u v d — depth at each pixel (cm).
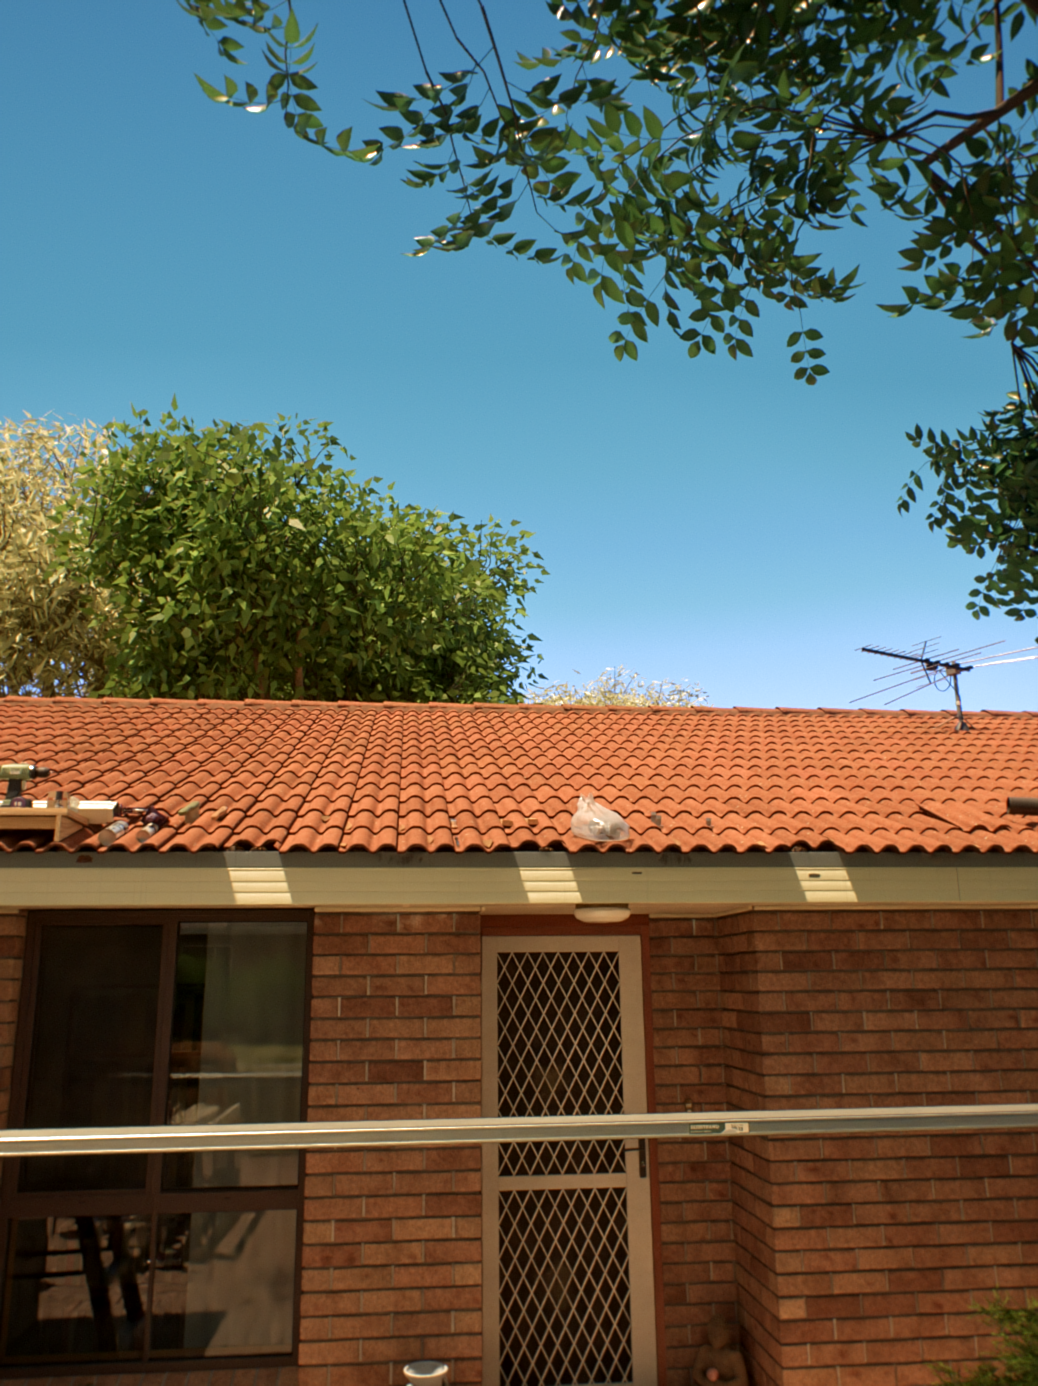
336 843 419.5
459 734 757.2
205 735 712.5
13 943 448.0
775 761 666.7
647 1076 517.6
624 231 291.0
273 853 418.4
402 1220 436.4
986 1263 454.5
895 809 524.8
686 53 327.2
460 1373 425.1
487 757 651.0
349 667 1649.3
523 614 1824.0
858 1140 461.7
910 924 487.4
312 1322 424.4
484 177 276.4
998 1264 455.7
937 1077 471.7
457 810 492.5
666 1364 487.6
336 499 1559.7
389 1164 441.1
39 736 704.0
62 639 2082.9
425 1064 452.7
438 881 422.3
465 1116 448.8
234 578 1433.1
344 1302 427.2
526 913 522.8
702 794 543.8
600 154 314.3
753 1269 474.4
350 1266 431.3
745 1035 490.3
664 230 314.1
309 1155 439.1
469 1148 446.1
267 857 417.8
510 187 273.0
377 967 459.9
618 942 532.2
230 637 1458.7
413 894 419.9
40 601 1937.0
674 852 434.0
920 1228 455.3
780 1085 464.4
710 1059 522.6
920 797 549.7
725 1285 497.9
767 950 479.0
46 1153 333.6
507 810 493.5
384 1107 446.4
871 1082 468.4
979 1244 457.0
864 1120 368.8
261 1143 342.4
